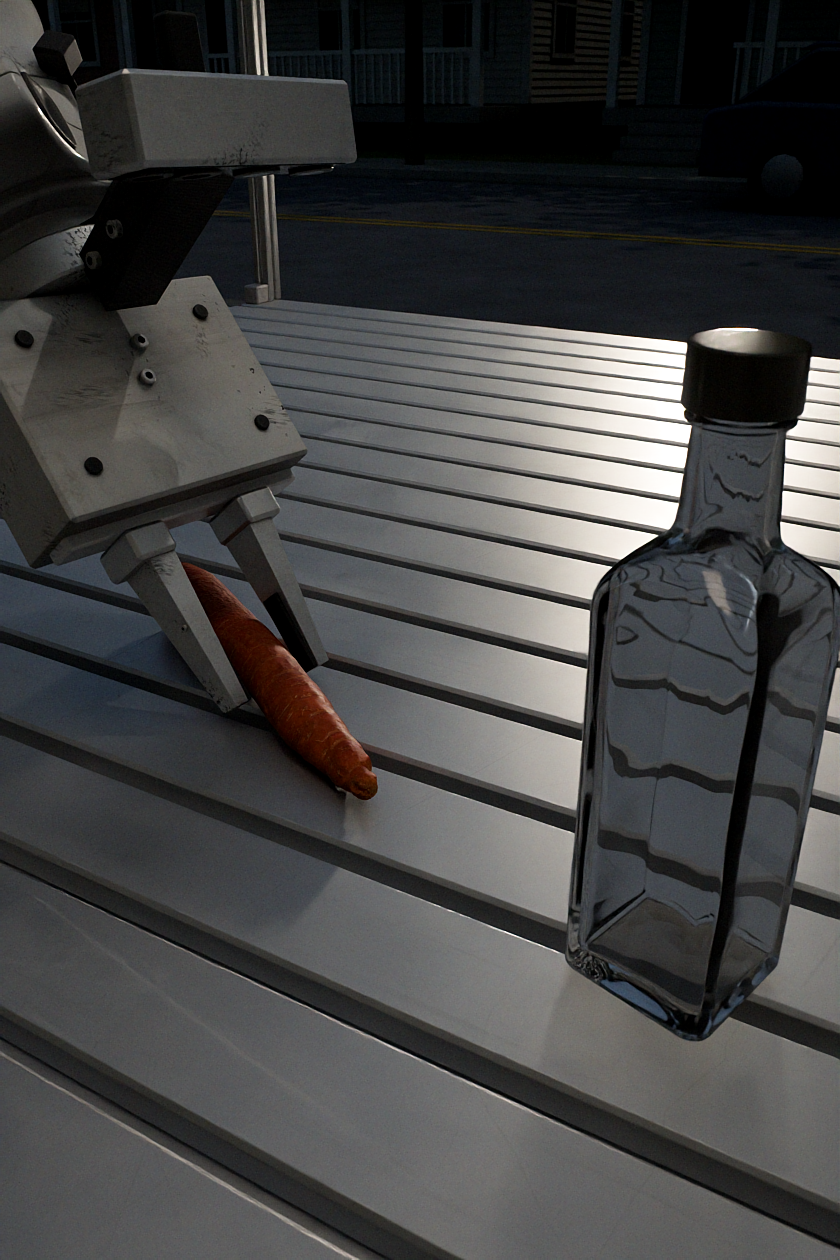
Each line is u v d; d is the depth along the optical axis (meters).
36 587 0.497
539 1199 0.223
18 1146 0.235
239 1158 0.238
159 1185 0.227
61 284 0.378
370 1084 0.250
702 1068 0.253
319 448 0.681
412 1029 0.268
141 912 0.310
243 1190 0.239
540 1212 0.221
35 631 0.457
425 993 0.275
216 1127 0.240
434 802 0.347
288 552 0.532
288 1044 0.260
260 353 0.920
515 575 0.505
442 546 0.537
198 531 0.557
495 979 0.279
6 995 0.274
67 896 0.308
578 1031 0.263
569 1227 0.218
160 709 0.400
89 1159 0.232
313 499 0.602
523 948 0.289
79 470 0.359
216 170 0.317
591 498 0.597
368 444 0.690
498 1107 0.244
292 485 0.619
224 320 0.427
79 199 0.382
